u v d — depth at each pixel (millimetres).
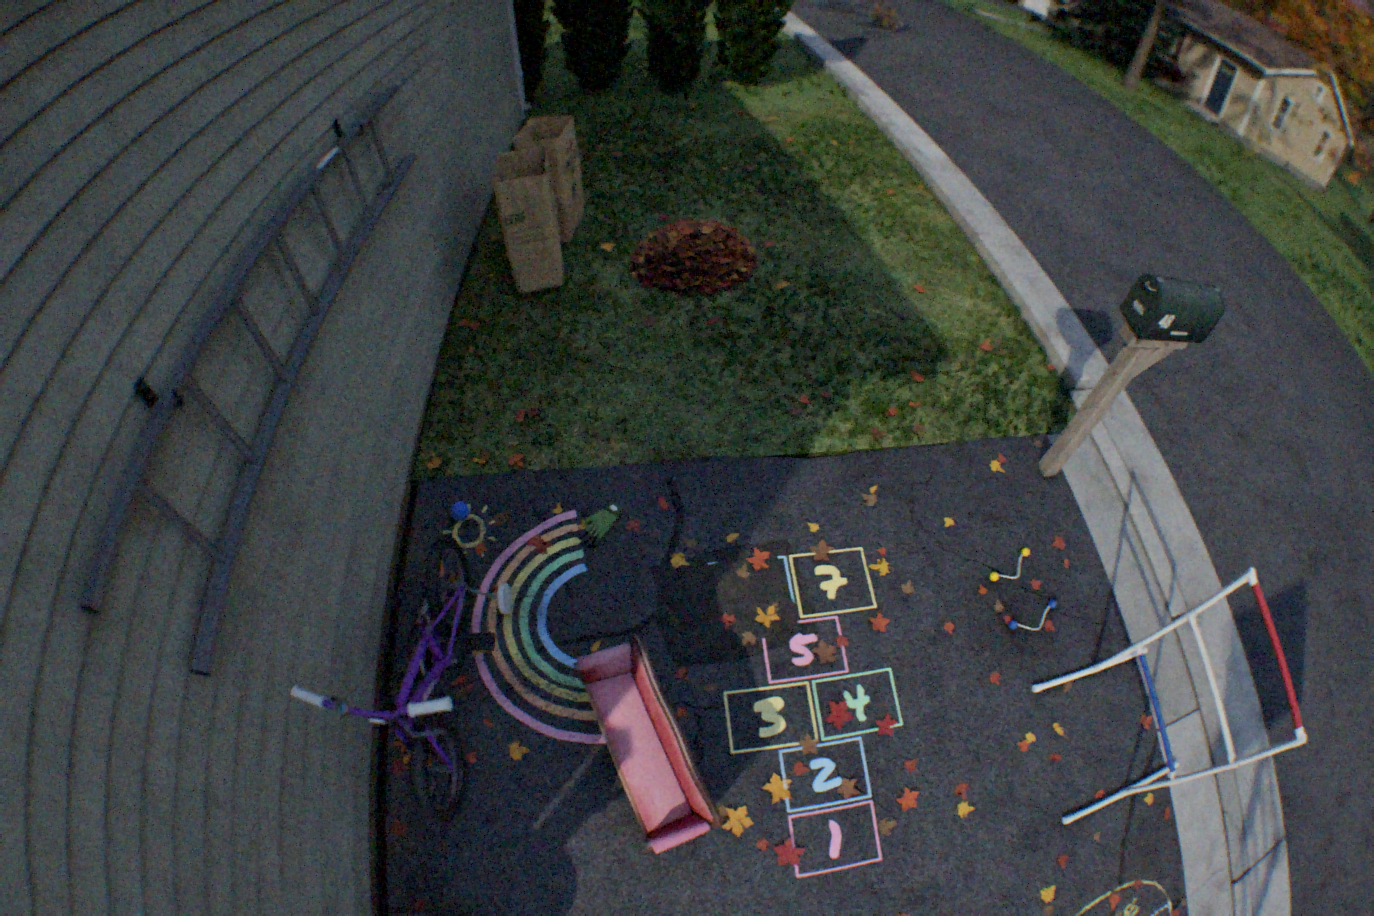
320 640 1577
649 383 2917
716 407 2834
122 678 688
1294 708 920
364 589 1949
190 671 926
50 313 548
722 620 2189
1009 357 3153
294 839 1119
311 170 1507
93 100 517
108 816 500
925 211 4132
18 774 301
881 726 1933
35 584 489
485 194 3879
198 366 1076
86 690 568
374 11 1768
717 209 3956
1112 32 11521
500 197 2744
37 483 524
